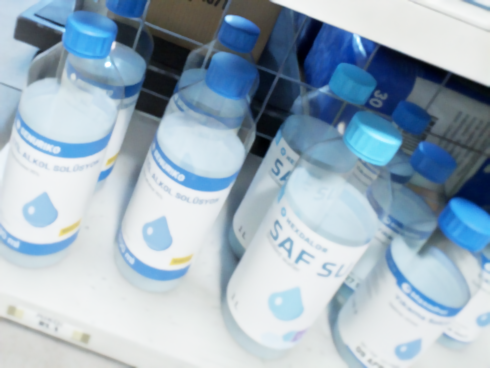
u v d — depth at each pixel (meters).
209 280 0.474
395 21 0.258
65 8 0.787
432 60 0.263
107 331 0.396
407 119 0.532
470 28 0.253
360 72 0.441
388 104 0.666
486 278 0.461
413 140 0.675
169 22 0.795
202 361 0.401
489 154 0.667
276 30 1.050
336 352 0.452
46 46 0.732
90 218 0.491
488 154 0.668
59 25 0.735
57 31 0.720
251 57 0.794
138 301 0.428
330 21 0.263
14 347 0.473
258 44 0.783
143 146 0.621
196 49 0.806
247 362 0.413
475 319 0.477
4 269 0.412
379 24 0.260
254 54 0.791
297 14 1.166
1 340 0.474
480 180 0.689
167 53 0.770
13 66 0.887
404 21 0.257
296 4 0.262
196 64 0.771
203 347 0.412
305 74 0.914
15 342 0.477
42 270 0.423
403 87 0.651
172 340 0.408
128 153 0.599
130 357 0.405
